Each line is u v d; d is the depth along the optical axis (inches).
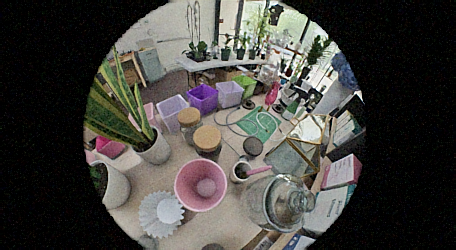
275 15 57.75
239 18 60.58
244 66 112.19
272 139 17.70
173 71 99.84
